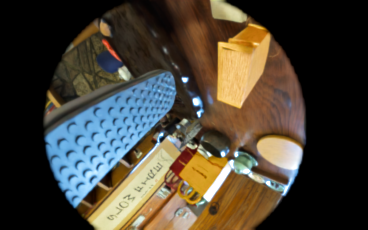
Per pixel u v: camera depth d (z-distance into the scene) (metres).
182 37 0.273
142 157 1.219
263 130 0.309
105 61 1.033
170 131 0.689
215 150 0.565
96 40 1.048
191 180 0.661
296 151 0.245
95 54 1.088
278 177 0.399
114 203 1.110
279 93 0.207
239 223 0.918
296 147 0.238
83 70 1.058
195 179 0.653
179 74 0.309
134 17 0.261
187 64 0.311
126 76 0.622
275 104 0.230
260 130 0.318
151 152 1.256
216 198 1.185
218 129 0.484
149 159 1.256
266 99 0.239
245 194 1.076
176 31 0.270
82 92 1.069
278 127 0.264
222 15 0.162
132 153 1.413
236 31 0.183
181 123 0.630
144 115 0.053
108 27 0.359
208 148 0.572
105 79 1.185
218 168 0.630
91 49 1.059
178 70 0.305
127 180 1.156
